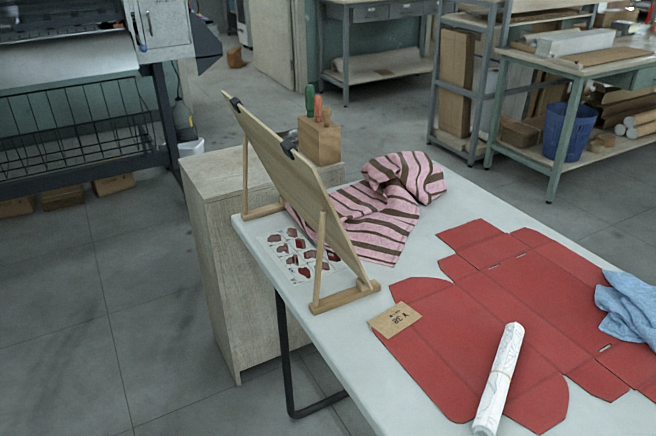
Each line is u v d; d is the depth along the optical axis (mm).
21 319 1954
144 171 3106
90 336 1870
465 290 950
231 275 1421
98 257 2314
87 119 3622
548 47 2422
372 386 762
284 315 1289
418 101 4188
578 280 969
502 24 2601
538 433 682
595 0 2838
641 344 819
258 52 5003
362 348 830
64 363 1755
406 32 4630
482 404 695
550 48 2413
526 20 2755
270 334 1614
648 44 2712
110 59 2146
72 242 2427
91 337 1865
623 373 768
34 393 1641
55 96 3445
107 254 2334
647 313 835
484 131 3139
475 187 1315
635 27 2901
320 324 881
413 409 725
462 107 3040
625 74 2547
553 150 2651
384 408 727
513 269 1003
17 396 1631
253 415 1561
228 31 6698
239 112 978
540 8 2654
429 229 1142
